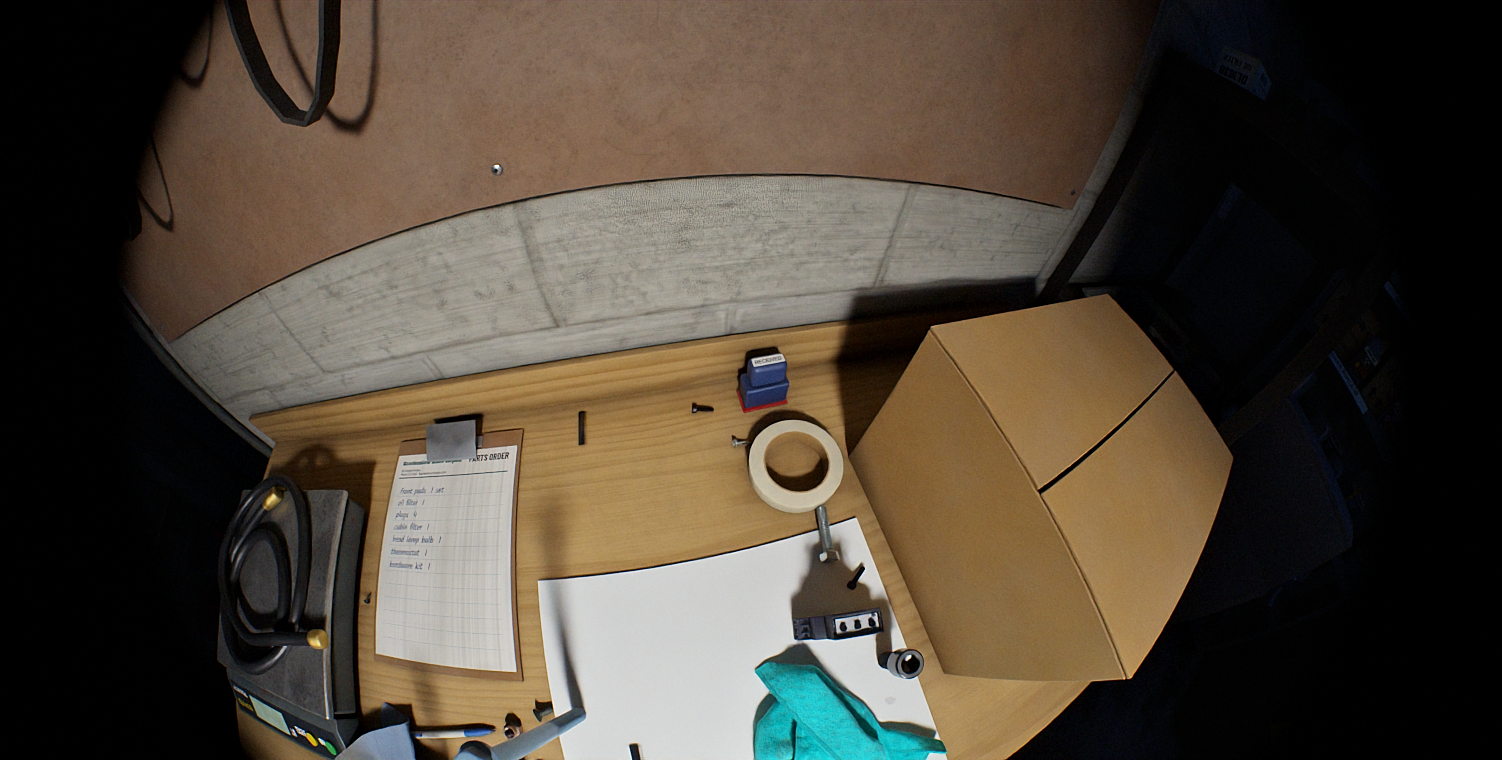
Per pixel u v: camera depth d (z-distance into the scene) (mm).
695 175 273
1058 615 154
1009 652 191
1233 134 234
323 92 78
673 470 416
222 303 116
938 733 224
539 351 392
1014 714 225
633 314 395
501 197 229
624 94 206
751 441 453
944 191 373
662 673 263
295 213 137
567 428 434
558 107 197
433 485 340
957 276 502
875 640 299
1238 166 340
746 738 226
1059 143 314
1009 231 453
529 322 356
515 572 303
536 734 141
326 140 120
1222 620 613
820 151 283
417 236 235
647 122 228
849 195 351
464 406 398
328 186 144
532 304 340
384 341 293
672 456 428
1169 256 721
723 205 325
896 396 329
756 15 184
